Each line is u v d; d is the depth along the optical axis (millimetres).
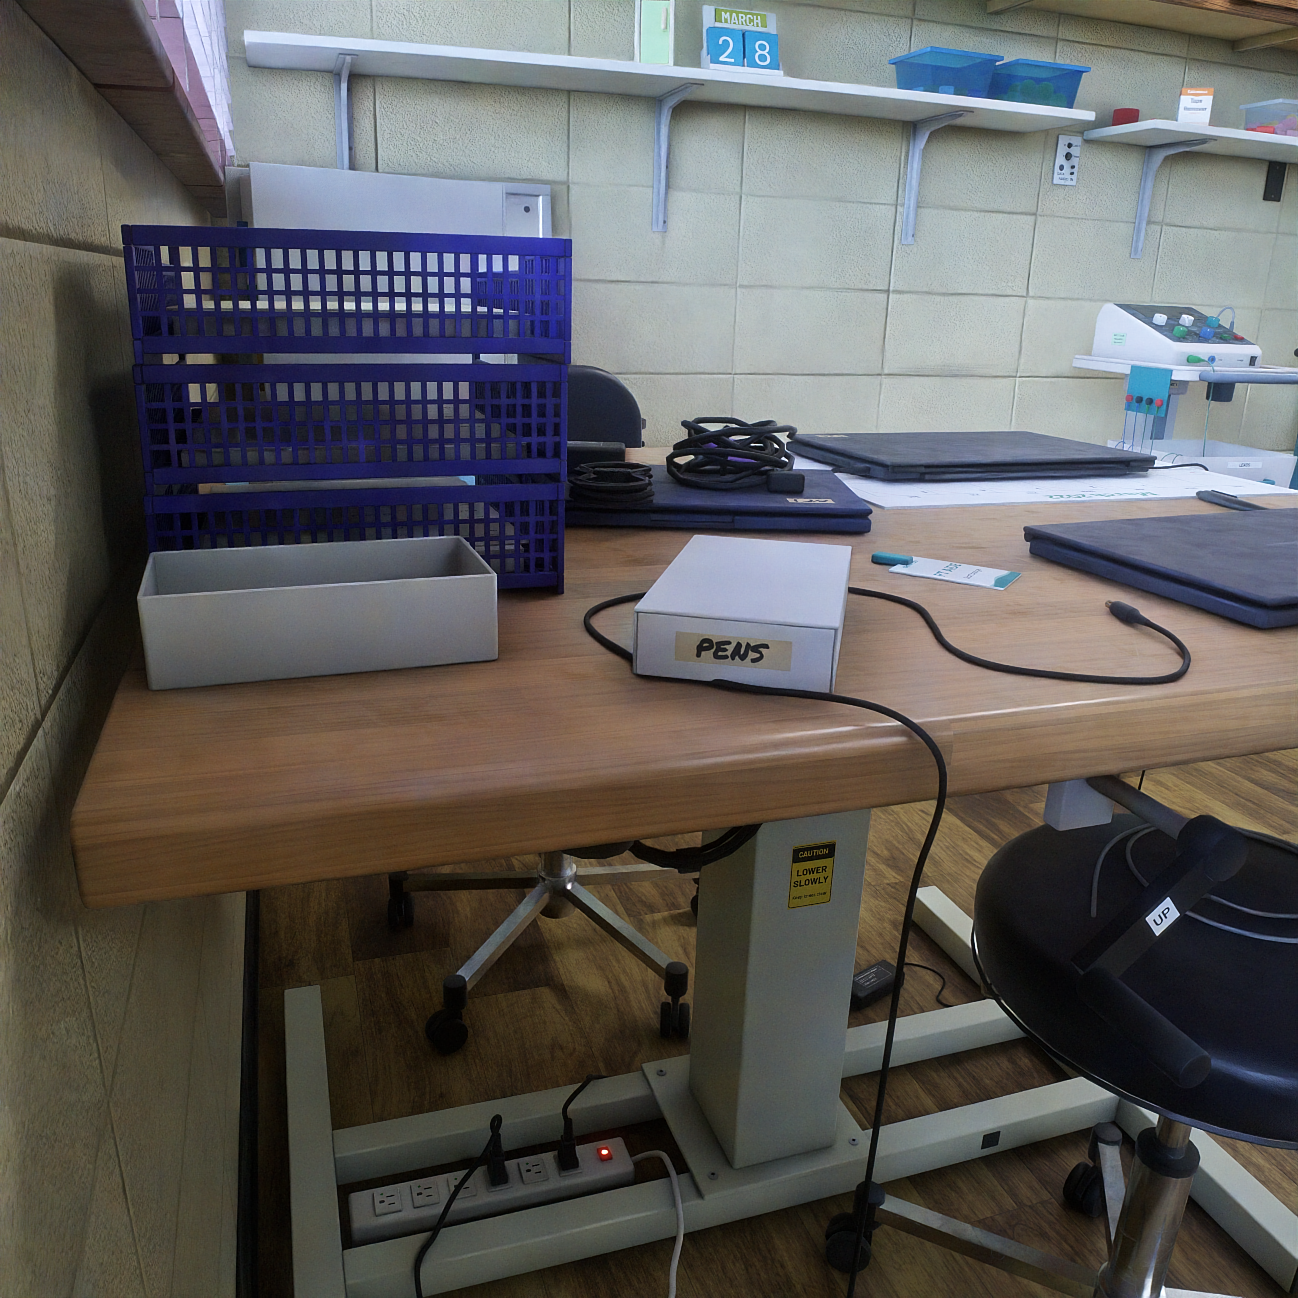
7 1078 369
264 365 623
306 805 434
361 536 671
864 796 519
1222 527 892
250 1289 1105
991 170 2611
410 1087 1422
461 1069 1459
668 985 1521
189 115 798
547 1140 1323
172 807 421
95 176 715
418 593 565
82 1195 458
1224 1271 1167
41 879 442
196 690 537
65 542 544
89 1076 495
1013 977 809
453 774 456
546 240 649
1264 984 759
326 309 623
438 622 573
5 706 410
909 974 1693
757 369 2586
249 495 642
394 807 445
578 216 2345
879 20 2410
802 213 2499
